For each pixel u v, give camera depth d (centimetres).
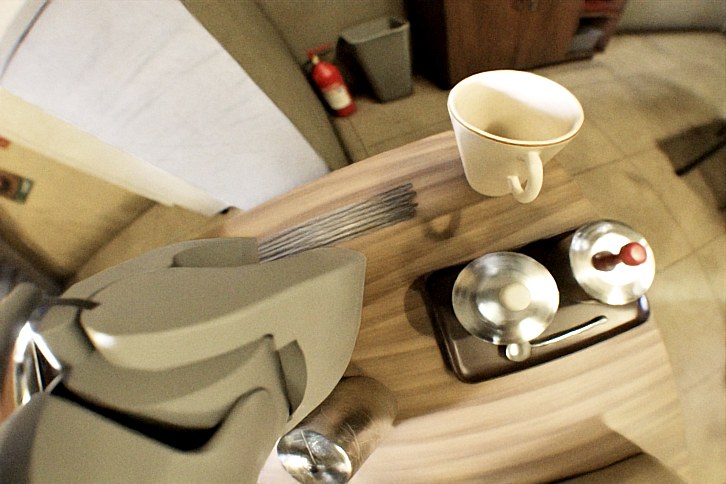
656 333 14.7
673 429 10.9
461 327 20.1
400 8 84.2
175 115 30.7
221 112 34.1
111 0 10.7
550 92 13.2
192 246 9.5
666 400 12.3
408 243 24.1
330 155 68.4
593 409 14.6
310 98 85.4
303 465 10.8
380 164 27.9
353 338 12.4
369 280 24.1
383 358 21.4
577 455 13.4
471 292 15.5
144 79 22.5
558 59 94.3
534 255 20.1
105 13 11.7
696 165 58.5
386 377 20.8
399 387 20.2
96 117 23.5
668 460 9.7
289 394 9.4
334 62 110.1
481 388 18.3
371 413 15.3
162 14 15.5
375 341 22.1
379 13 85.5
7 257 118.4
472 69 98.7
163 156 37.4
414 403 19.4
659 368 13.6
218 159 44.3
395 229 24.9
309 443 11.3
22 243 121.9
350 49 89.8
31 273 157.9
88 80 17.9
